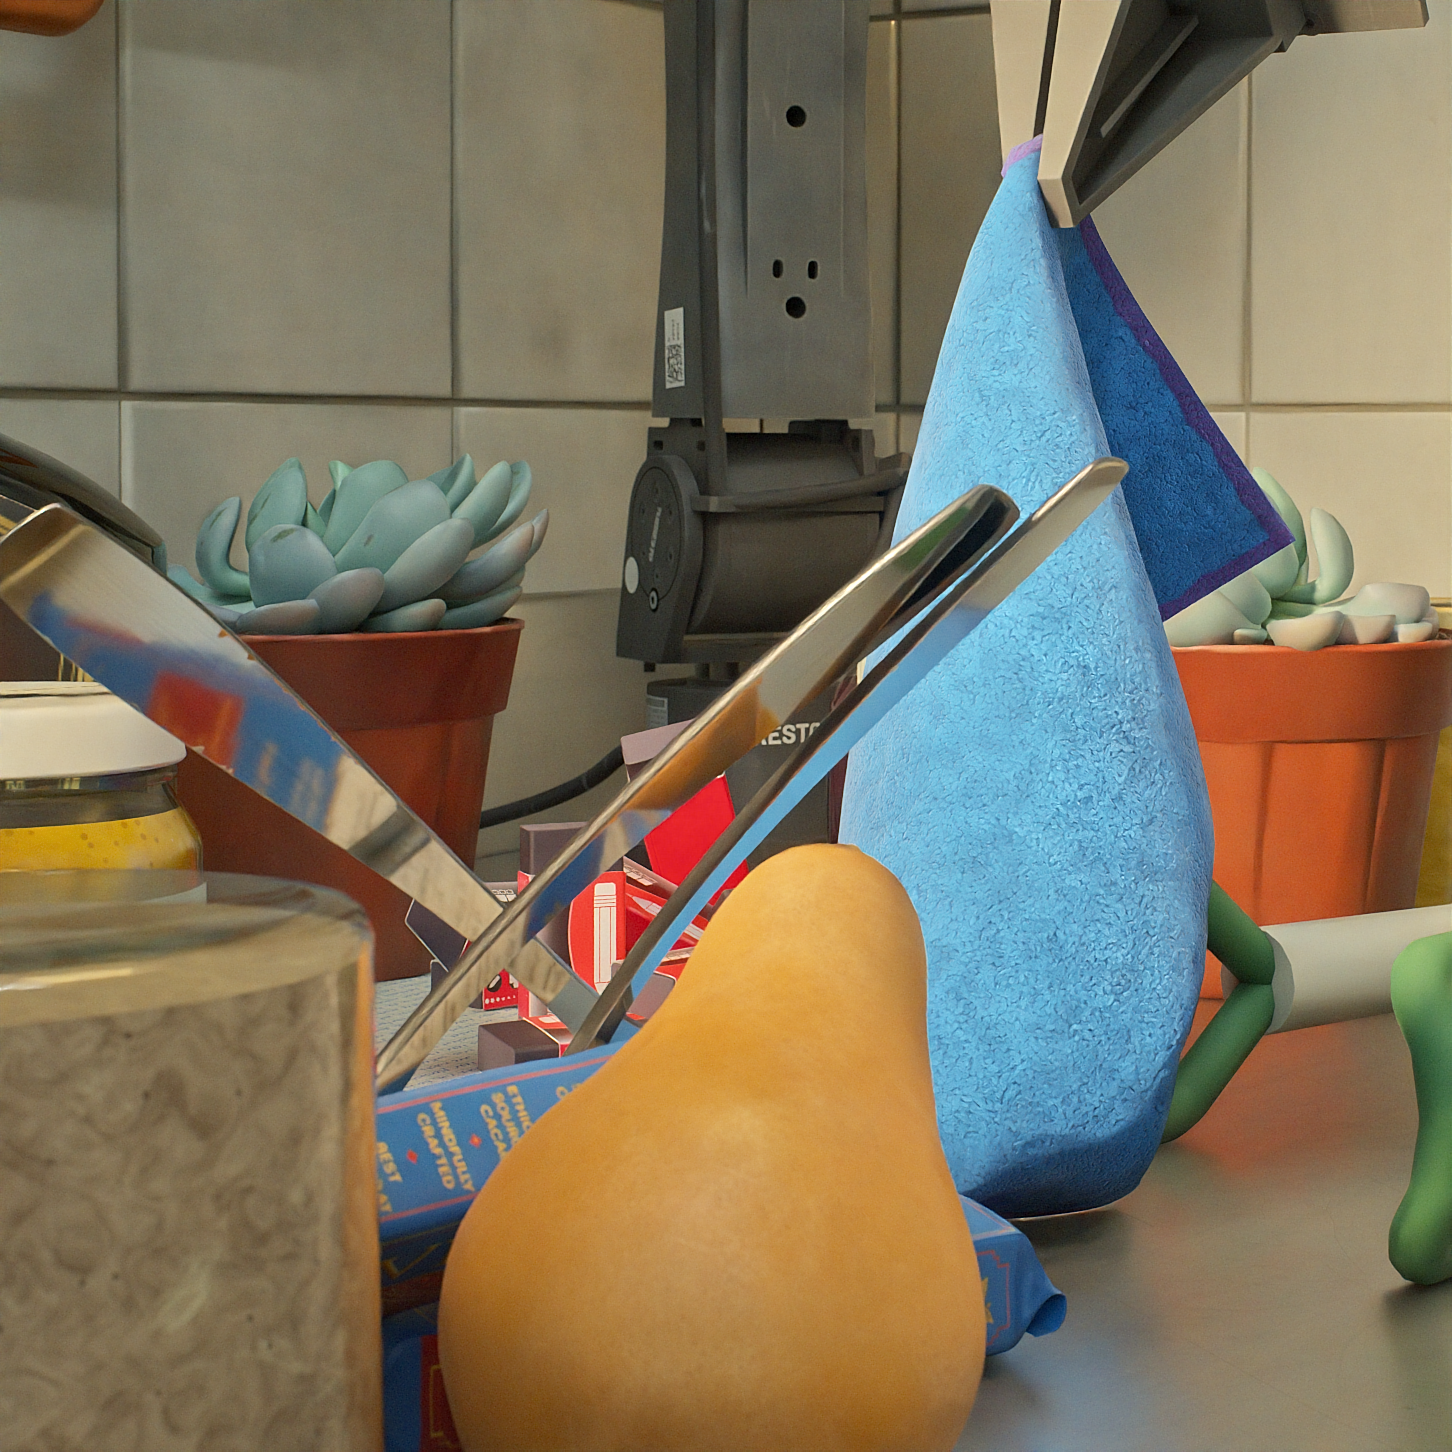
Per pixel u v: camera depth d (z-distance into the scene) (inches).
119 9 37.92
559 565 45.17
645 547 39.51
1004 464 23.17
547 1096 16.98
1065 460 23.20
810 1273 14.27
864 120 39.44
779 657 17.07
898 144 48.12
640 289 46.66
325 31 40.82
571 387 45.31
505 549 32.81
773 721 17.56
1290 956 25.99
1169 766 22.83
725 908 17.33
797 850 17.68
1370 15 26.09
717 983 16.30
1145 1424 18.16
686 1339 14.09
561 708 43.92
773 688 17.28
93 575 16.56
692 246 38.57
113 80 37.74
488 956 17.46
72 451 37.29
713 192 37.65
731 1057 15.24
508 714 42.94
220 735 17.32
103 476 37.71
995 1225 19.23
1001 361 23.41
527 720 43.29
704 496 37.94
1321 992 26.14
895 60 48.03
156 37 38.29
